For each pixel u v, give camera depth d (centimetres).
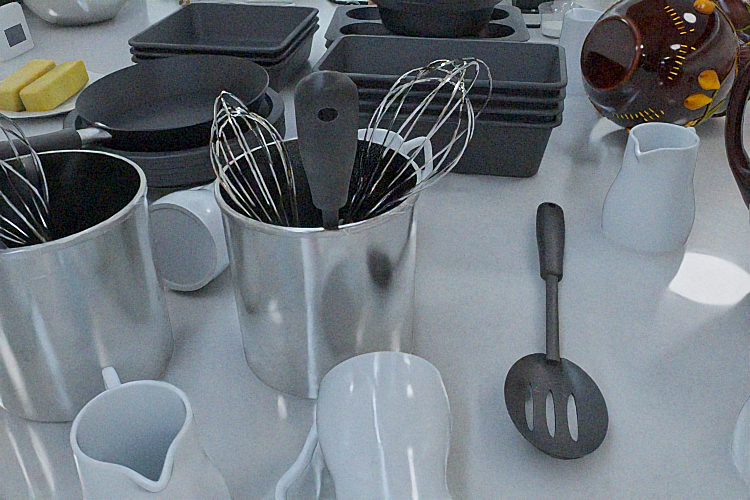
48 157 49.7
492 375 49.8
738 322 54.3
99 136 68.9
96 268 42.1
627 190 61.6
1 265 39.6
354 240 41.5
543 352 51.8
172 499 33.8
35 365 43.7
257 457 44.0
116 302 44.1
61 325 42.5
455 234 65.5
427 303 56.8
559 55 74.1
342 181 33.5
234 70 82.4
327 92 25.8
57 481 42.7
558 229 63.1
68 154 49.8
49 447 44.9
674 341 52.6
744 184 56.5
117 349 45.5
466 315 55.5
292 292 43.2
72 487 42.3
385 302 45.4
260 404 47.8
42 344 42.9
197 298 57.8
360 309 44.4
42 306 41.5
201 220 54.6
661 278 59.2
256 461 43.8
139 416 37.5
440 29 91.9
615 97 75.8
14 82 89.2
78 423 34.1
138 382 36.2
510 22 99.0
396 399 37.8
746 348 51.8
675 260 61.4
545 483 42.1
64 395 45.3
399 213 42.4
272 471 43.1
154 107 81.4
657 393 48.1
